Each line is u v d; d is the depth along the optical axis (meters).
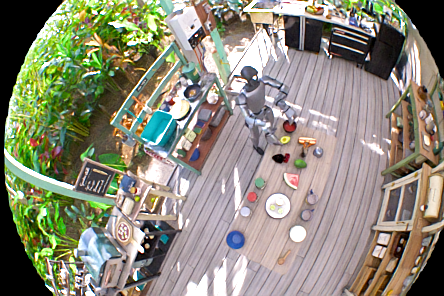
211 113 2.099
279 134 1.407
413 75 1.409
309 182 1.201
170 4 1.300
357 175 1.777
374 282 0.886
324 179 1.175
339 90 2.238
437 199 0.526
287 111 1.207
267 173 1.317
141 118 1.594
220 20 3.945
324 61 2.507
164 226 2.089
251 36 3.507
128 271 1.296
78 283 1.078
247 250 1.143
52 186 0.921
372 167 1.735
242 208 1.154
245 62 2.949
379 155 1.755
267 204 1.221
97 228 1.394
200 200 2.219
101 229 1.431
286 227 1.132
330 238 1.619
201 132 2.045
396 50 1.371
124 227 1.455
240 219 1.243
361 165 1.793
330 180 1.858
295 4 2.074
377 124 1.886
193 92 1.778
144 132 1.611
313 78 2.436
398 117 1.581
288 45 2.708
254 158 2.232
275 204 1.213
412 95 1.097
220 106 2.375
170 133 1.614
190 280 1.842
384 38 1.383
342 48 2.132
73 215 2.375
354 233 1.545
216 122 2.333
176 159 1.743
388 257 0.935
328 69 2.426
